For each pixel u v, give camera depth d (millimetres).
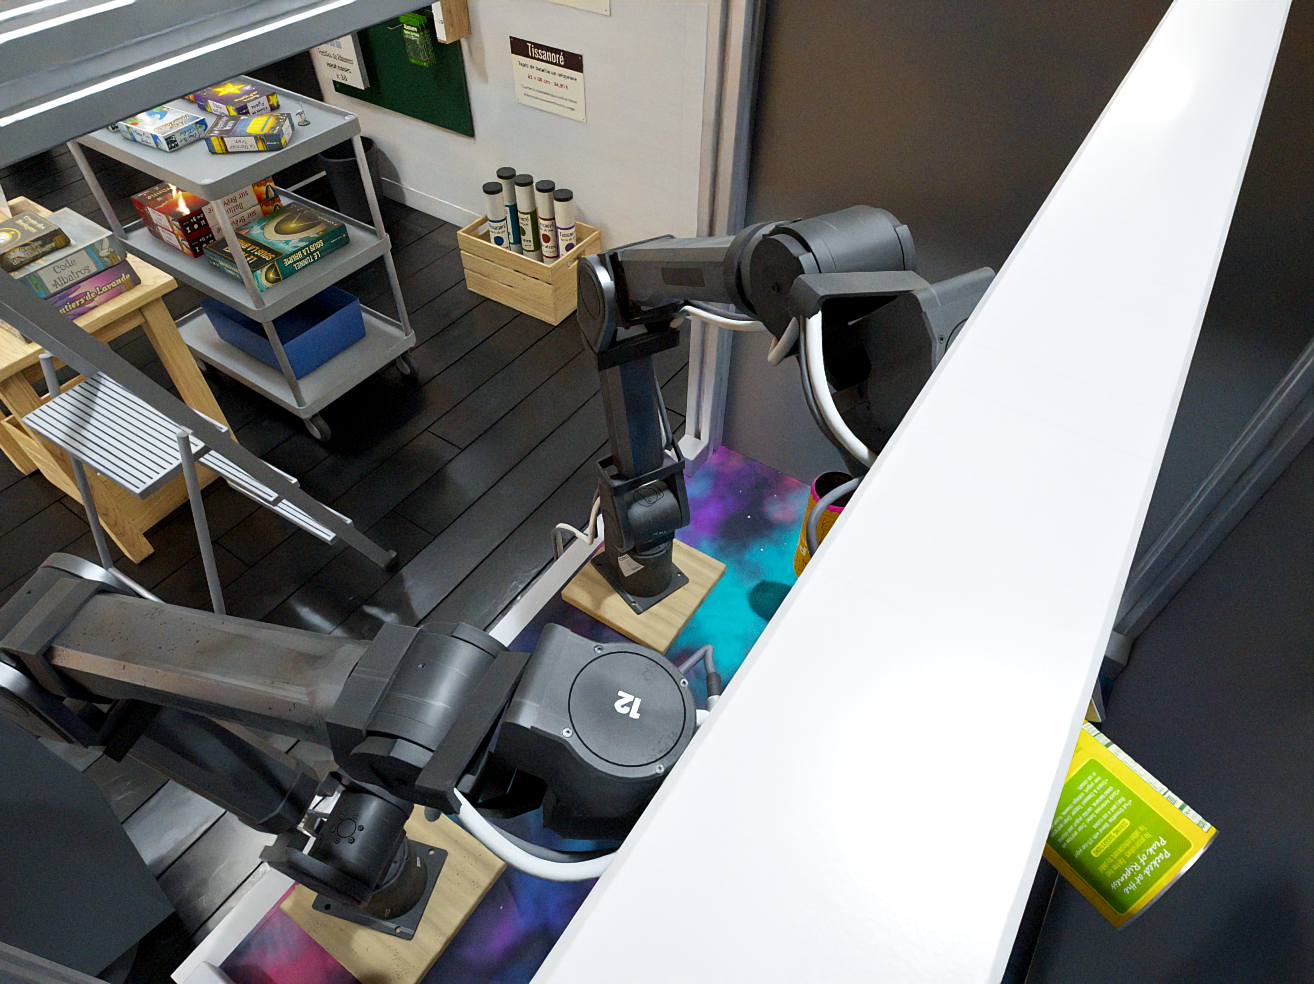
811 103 746
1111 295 141
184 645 401
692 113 2314
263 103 2021
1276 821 425
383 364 2437
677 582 949
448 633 374
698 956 70
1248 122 196
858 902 73
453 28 2522
